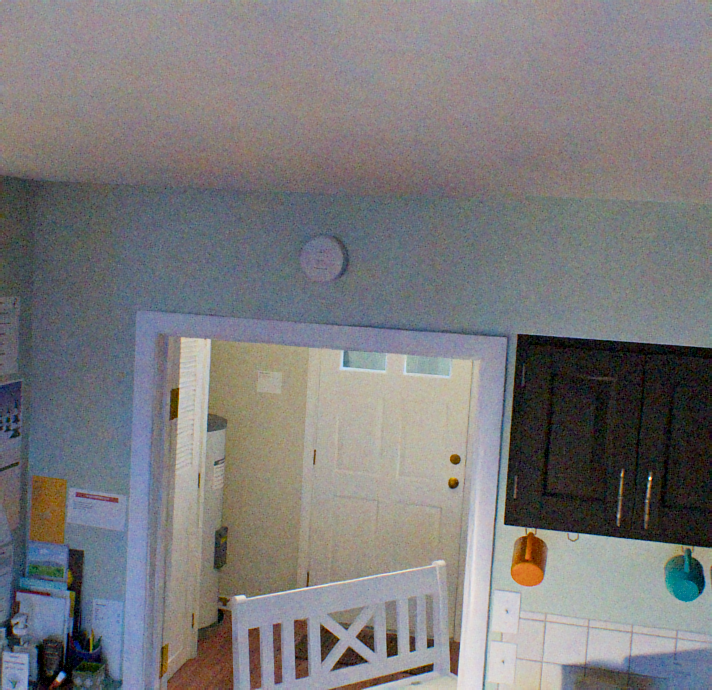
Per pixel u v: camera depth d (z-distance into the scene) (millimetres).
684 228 2299
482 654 2829
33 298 3049
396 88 880
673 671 2735
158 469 3054
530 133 1152
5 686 2882
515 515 2466
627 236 2326
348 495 6376
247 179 2364
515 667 2826
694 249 2298
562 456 2433
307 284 2866
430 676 4583
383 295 2823
